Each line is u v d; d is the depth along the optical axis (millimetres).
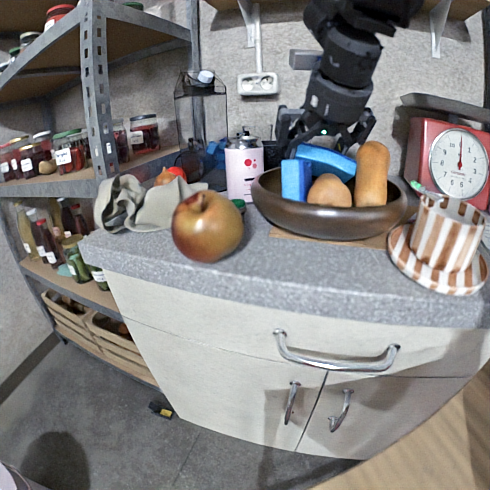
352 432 430
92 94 340
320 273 259
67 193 476
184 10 568
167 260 293
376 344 288
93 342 927
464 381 271
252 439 606
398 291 221
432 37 407
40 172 580
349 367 262
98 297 684
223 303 334
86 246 336
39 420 669
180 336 415
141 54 649
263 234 342
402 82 509
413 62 469
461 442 118
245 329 346
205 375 458
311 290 242
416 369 288
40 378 871
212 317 356
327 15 188
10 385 743
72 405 789
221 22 568
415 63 468
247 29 533
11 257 836
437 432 137
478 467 90
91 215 1125
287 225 291
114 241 341
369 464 131
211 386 477
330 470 598
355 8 146
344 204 284
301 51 262
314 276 255
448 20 361
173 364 480
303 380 369
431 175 420
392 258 262
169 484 563
